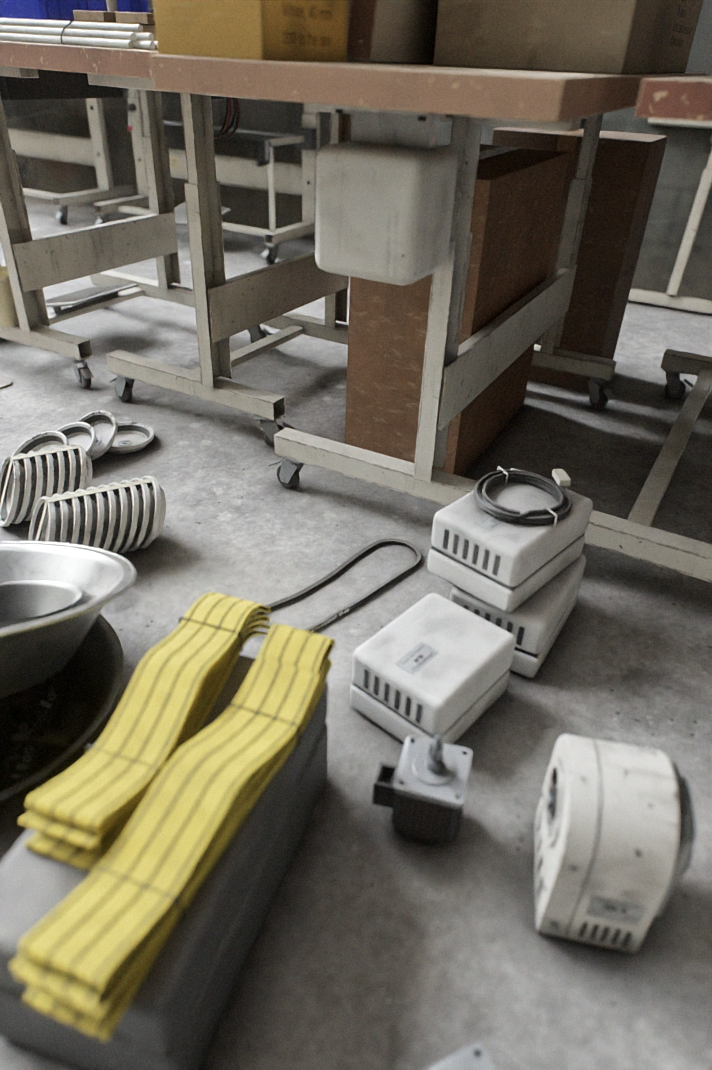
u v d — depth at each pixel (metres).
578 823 0.704
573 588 1.168
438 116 0.953
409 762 0.850
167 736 0.710
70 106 4.013
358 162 0.949
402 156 0.925
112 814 0.633
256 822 0.686
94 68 1.299
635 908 0.729
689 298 2.794
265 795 0.707
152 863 0.605
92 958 0.525
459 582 1.094
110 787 0.657
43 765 0.943
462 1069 0.597
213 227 1.553
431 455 1.321
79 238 1.993
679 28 1.263
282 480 1.557
